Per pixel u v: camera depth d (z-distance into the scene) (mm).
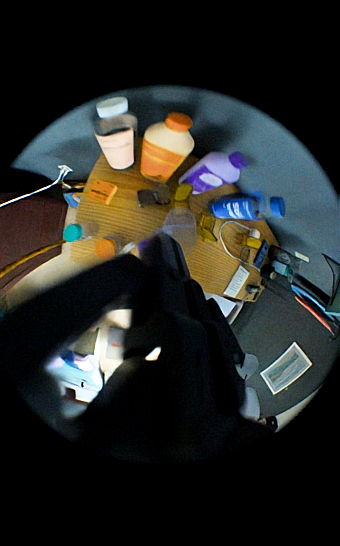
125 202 225
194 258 337
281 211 92
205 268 364
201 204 267
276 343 885
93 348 999
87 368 867
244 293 497
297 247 290
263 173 124
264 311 1294
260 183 170
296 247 300
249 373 228
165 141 70
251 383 881
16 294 658
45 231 463
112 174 180
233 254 368
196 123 66
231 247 352
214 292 426
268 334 1083
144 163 140
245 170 161
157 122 79
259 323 1314
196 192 233
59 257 814
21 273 282
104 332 1390
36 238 384
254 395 142
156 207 249
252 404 112
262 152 62
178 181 226
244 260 396
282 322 925
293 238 269
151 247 57
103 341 1481
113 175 182
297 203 108
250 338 1367
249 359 276
